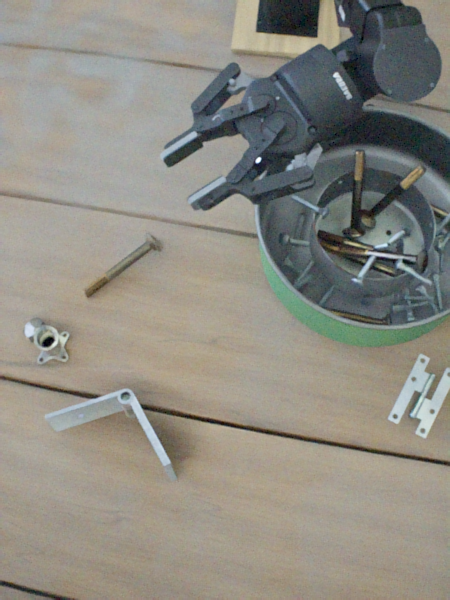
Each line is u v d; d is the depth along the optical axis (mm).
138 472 816
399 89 622
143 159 938
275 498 804
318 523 795
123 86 973
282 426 830
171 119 956
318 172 928
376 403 836
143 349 860
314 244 857
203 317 871
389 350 855
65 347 862
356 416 832
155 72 980
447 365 848
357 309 870
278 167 871
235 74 706
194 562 784
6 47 1001
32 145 948
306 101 661
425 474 809
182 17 1010
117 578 779
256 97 688
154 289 883
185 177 929
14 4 1026
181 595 773
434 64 618
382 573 776
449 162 874
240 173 684
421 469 811
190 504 804
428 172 921
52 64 989
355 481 809
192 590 774
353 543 787
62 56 993
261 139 681
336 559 782
